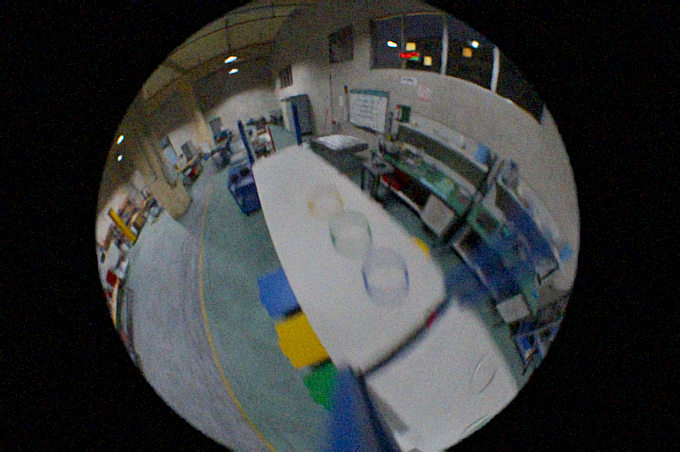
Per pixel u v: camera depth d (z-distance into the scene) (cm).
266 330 143.8
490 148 102.0
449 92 104.3
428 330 35.8
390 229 59.3
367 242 55.0
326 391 67.5
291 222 63.3
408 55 100.7
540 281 53.6
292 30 186.3
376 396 23.3
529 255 12.5
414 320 37.4
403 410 18.1
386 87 183.5
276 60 428.7
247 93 620.2
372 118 260.9
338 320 39.5
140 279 142.5
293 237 58.5
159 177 177.3
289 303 114.6
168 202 236.2
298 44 239.7
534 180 55.6
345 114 317.7
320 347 91.6
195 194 349.3
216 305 155.7
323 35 159.3
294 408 80.2
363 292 44.6
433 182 173.3
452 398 15.6
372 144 310.7
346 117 323.2
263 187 81.5
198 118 440.1
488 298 139.2
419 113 170.2
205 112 523.7
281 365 117.5
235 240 228.0
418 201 239.5
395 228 59.5
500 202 118.1
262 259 205.6
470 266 30.2
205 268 191.8
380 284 45.9
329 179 81.9
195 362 88.2
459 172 165.2
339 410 9.1
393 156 216.8
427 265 48.5
